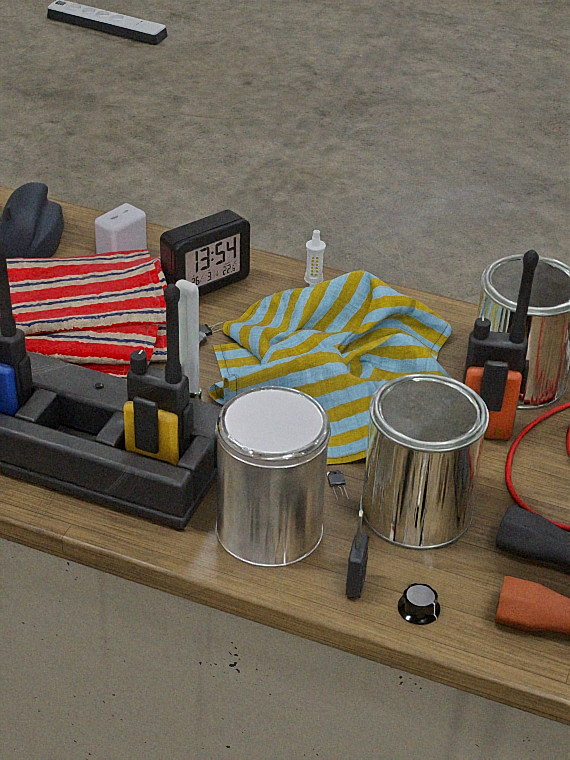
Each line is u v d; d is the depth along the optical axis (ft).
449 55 13.830
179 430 4.088
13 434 4.161
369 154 12.150
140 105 12.735
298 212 11.330
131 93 12.921
